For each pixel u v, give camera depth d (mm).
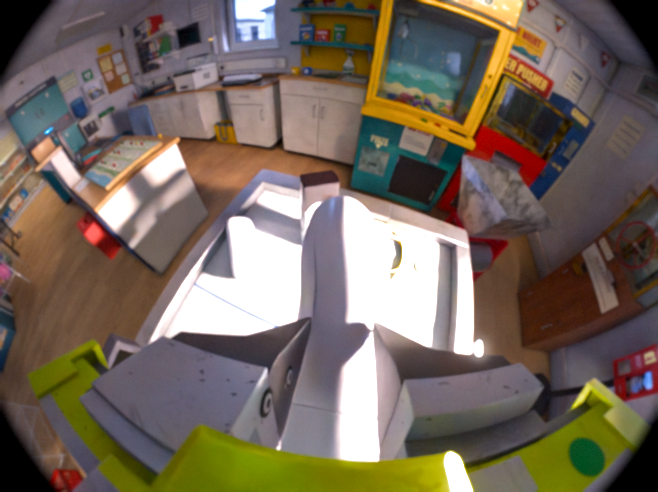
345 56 1462
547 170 1226
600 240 574
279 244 542
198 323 393
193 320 395
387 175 1617
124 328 915
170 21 1180
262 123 1889
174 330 372
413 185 1596
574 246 1043
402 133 1287
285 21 1261
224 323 404
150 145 893
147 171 868
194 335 53
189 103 1840
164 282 1172
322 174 398
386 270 152
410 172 1513
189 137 2399
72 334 728
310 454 55
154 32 1162
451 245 573
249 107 1760
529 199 874
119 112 2068
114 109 1849
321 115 1631
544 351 997
